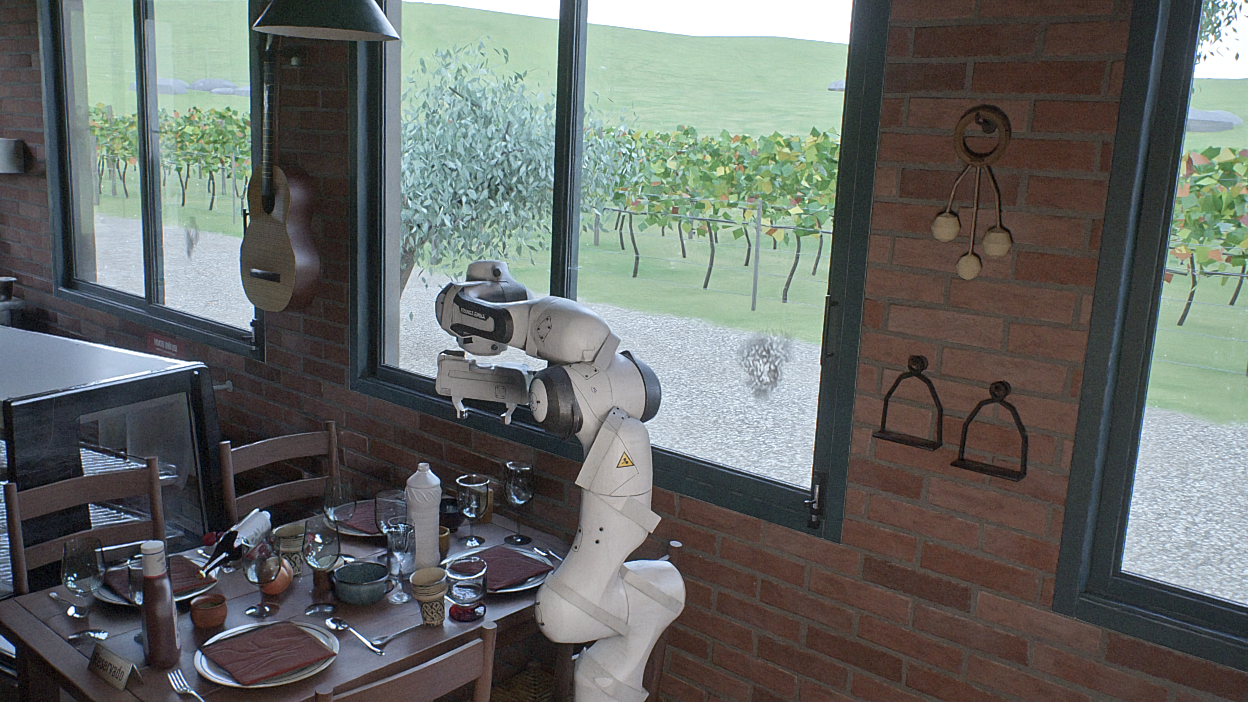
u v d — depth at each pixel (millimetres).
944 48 2043
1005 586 2089
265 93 3361
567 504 2869
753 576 2491
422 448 3254
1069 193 1925
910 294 2150
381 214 3337
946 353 2112
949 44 2036
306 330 3595
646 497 1640
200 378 3108
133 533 2767
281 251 3384
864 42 2157
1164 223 1876
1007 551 2079
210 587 2376
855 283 2224
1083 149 1900
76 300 4773
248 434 3929
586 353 1705
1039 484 2021
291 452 3121
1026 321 2004
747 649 2527
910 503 2206
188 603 2346
